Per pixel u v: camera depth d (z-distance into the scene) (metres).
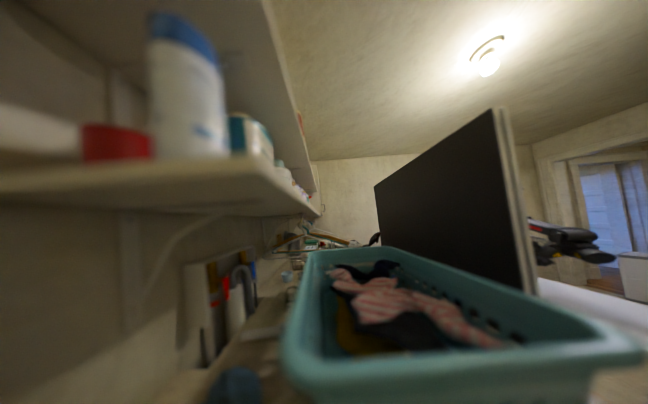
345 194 1.898
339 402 0.123
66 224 0.176
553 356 0.112
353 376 0.107
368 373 0.108
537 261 0.541
